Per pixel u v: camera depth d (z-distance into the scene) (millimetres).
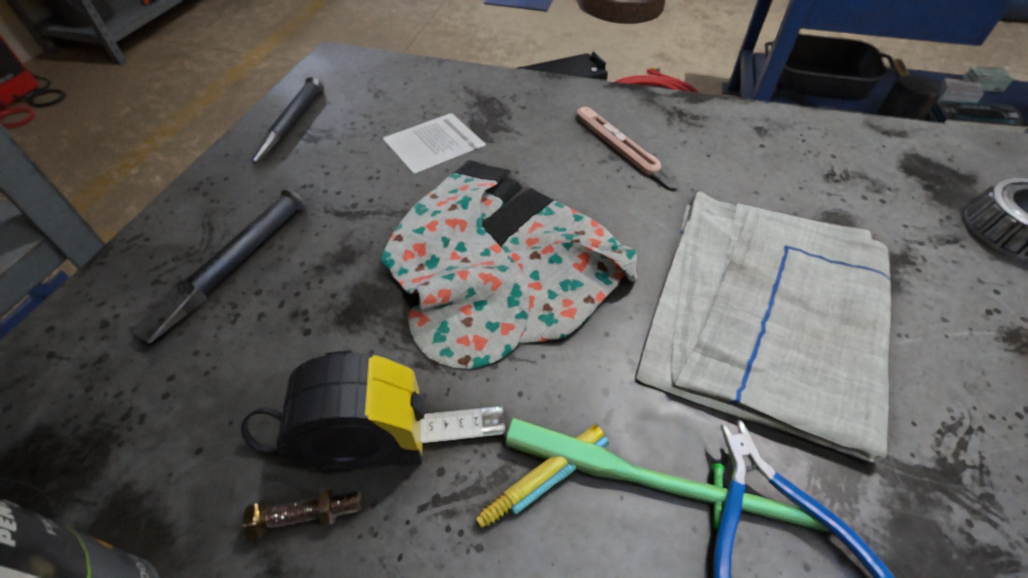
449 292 389
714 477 325
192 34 2627
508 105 607
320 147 552
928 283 437
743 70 2086
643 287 432
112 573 256
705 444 346
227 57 2485
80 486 327
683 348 387
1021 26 2721
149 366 381
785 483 312
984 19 1497
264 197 500
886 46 2592
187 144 2046
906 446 347
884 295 410
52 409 360
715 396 355
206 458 338
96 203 1823
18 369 379
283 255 452
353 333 401
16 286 478
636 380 376
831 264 437
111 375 376
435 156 543
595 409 361
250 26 2691
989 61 2493
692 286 425
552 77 648
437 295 384
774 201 502
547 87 633
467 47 2574
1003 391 373
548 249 441
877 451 329
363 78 643
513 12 2829
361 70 655
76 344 393
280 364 383
